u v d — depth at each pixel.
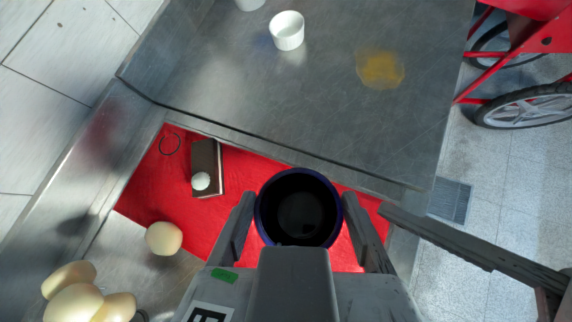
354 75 0.446
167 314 0.372
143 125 0.510
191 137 0.477
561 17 0.619
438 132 0.379
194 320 0.083
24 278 0.396
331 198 0.202
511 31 0.770
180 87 0.525
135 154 0.487
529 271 0.099
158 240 0.368
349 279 0.096
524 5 0.606
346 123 0.416
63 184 0.405
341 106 0.429
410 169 0.369
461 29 0.433
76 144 0.403
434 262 1.029
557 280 0.093
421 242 1.064
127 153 0.492
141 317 0.364
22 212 0.373
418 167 0.367
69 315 0.252
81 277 0.314
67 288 0.281
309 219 0.237
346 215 0.176
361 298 0.088
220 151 0.439
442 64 0.417
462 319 0.946
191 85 0.521
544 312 0.094
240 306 0.087
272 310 0.067
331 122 0.423
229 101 0.485
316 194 0.243
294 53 0.493
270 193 0.217
